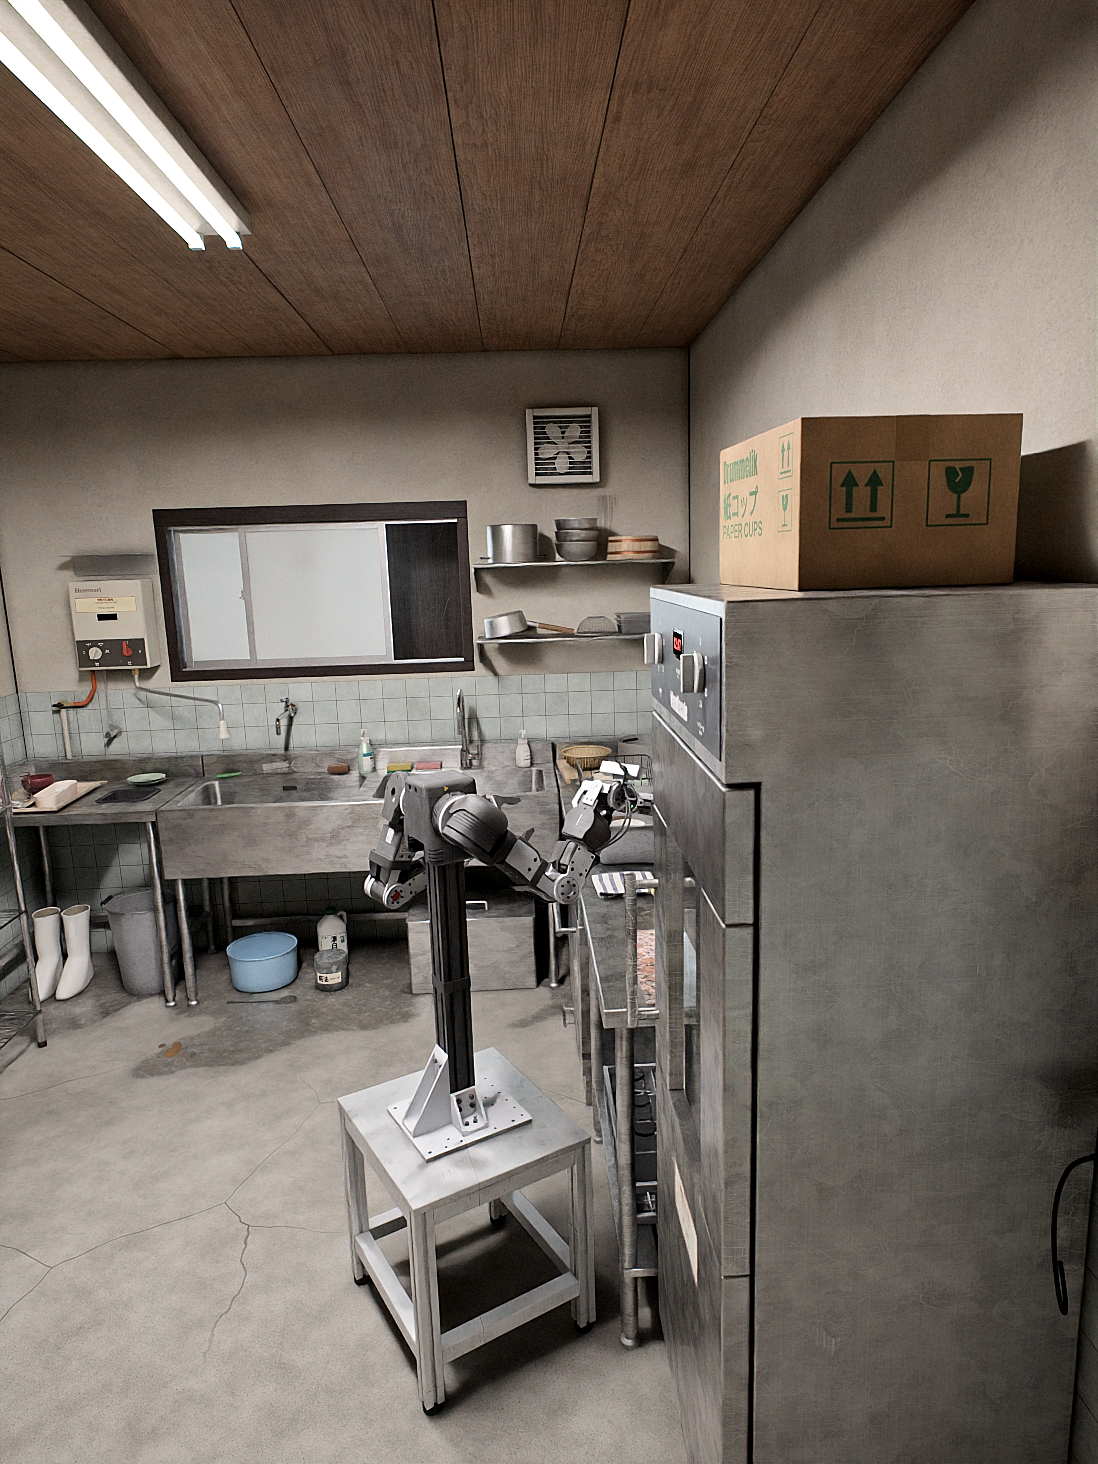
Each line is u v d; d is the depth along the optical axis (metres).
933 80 1.589
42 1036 3.339
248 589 3.925
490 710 4.036
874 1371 1.279
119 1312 2.136
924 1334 1.271
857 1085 1.194
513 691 4.025
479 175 2.037
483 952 3.641
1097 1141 1.235
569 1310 2.102
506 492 3.869
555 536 3.912
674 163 2.002
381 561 3.928
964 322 1.515
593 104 1.734
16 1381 1.962
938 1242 1.245
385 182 2.054
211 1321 2.103
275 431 3.782
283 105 1.703
